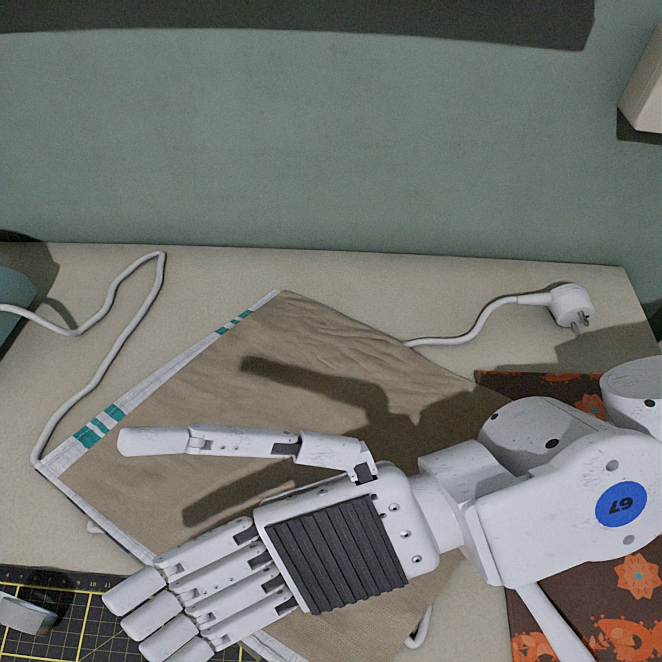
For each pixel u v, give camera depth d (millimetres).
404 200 481
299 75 371
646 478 246
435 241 529
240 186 469
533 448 275
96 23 332
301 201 484
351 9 326
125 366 437
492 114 396
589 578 337
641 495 247
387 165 445
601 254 537
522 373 447
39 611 285
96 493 357
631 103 360
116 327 463
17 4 315
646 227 499
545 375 446
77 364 436
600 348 474
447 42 345
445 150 429
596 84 367
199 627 265
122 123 408
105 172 454
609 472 242
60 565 331
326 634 310
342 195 477
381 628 311
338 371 432
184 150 433
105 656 294
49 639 297
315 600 277
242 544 273
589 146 418
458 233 517
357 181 462
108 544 343
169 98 388
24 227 516
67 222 510
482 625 320
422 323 483
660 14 314
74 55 353
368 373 433
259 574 283
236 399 410
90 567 332
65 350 444
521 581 246
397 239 527
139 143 426
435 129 411
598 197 468
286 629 309
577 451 244
